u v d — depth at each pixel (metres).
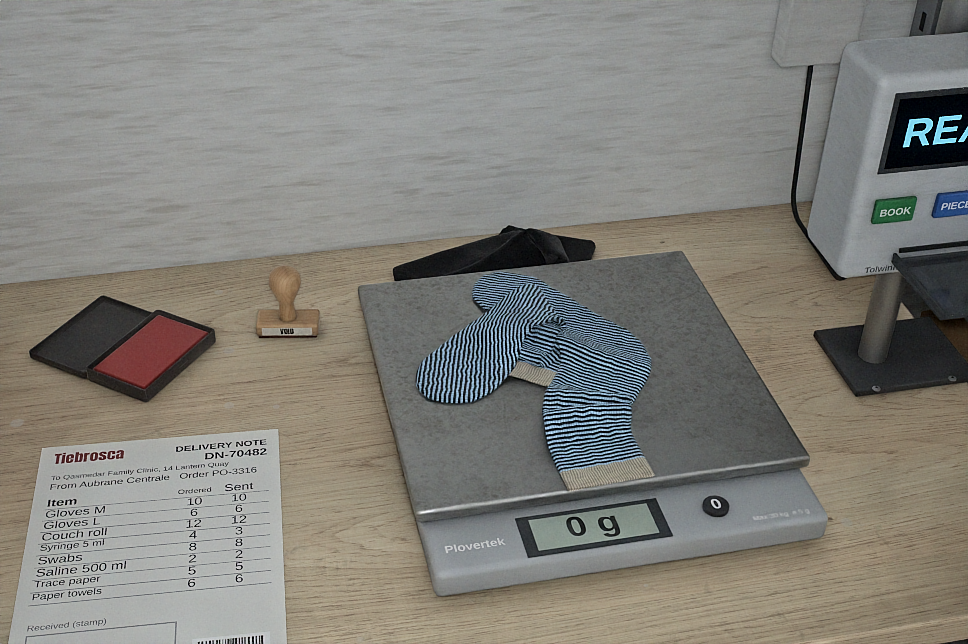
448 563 1.027
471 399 1.159
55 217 1.360
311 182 1.402
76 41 1.256
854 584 1.071
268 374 1.273
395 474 1.164
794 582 1.072
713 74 1.431
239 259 1.438
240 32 1.286
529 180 1.460
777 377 1.286
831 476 1.174
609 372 1.192
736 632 1.028
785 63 1.403
